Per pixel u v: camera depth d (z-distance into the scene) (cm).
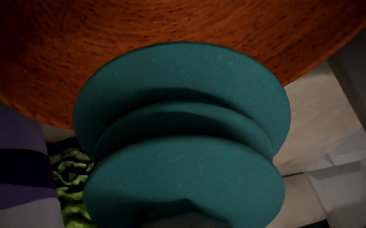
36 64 12.1
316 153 45.2
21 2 11.4
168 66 5.3
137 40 15.1
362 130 59.4
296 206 46.9
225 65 5.3
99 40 14.2
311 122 36.2
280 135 6.3
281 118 6.1
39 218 14.6
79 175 22.1
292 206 46.7
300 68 15.0
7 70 10.8
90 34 14.0
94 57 14.1
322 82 29.7
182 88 5.3
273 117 6.0
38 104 11.8
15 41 11.3
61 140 24.2
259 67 5.5
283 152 40.9
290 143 39.2
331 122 38.0
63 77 13.1
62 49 13.1
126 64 5.4
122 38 14.8
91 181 5.0
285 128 6.3
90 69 14.0
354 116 38.7
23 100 11.2
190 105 5.0
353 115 38.4
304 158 45.3
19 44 11.5
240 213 5.2
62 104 12.7
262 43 15.5
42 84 12.2
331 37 14.2
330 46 14.3
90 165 22.8
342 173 53.1
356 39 15.5
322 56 14.5
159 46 5.2
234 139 5.2
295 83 28.3
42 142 17.0
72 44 13.5
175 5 15.3
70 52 13.4
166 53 5.3
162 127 5.1
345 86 16.5
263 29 15.5
